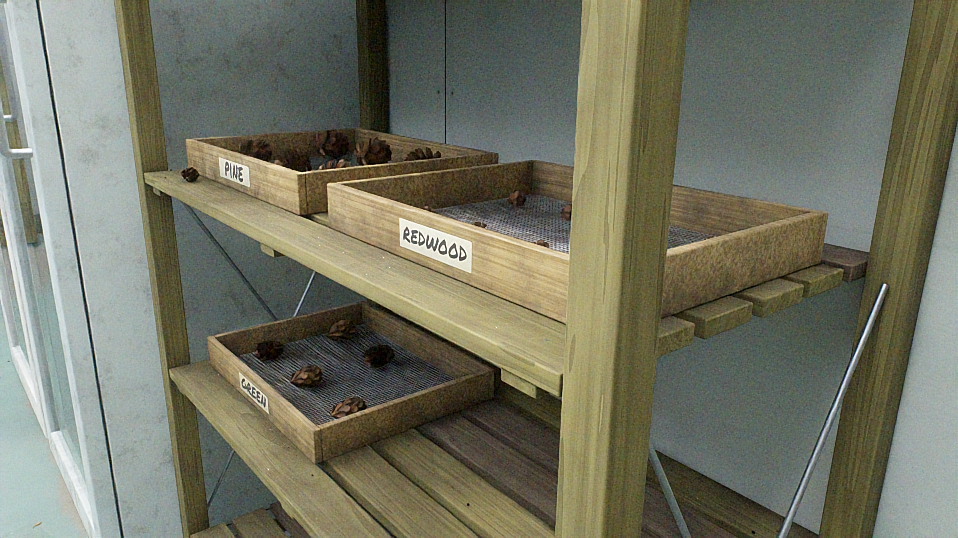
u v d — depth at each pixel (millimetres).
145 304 1383
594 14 407
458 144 1352
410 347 1412
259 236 870
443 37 1330
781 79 844
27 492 1884
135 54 1185
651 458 535
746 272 656
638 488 494
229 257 1391
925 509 803
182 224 1392
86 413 1362
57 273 1275
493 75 1240
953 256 736
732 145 909
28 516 1788
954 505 778
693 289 607
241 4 1364
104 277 1325
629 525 498
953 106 690
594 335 452
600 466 469
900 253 729
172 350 1342
